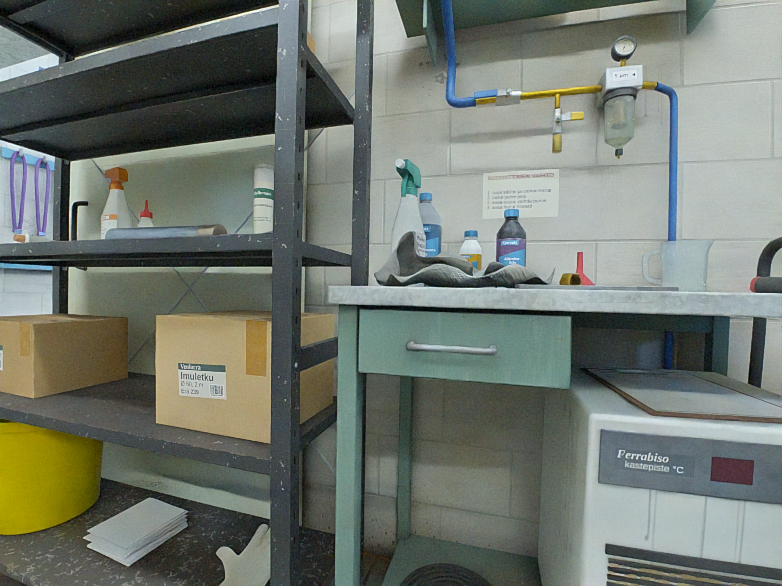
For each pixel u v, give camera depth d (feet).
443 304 1.732
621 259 3.070
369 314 1.877
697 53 2.884
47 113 3.241
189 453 2.215
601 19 3.078
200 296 4.048
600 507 1.670
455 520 3.489
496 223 3.352
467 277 1.855
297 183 2.016
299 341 2.085
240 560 2.927
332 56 3.783
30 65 7.070
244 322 2.306
